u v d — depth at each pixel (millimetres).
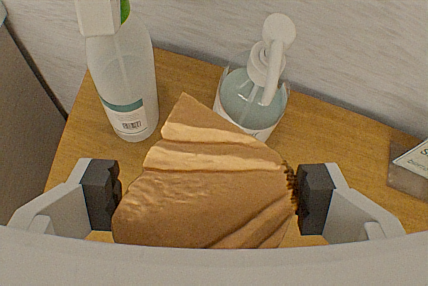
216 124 108
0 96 497
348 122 404
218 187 102
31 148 657
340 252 64
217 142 108
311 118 401
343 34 325
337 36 331
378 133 403
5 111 524
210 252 67
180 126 108
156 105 344
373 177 382
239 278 59
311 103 408
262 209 100
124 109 292
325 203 100
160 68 406
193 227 99
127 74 248
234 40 394
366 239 78
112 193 112
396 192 378
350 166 385
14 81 534
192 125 108
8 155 562
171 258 64
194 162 106
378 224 80
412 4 251
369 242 66
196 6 359
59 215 92
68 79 633
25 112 601
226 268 62
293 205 100
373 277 56
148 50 255
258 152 105
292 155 383
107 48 228
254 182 102
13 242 63
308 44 359
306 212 104
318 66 387
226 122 108
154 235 98
